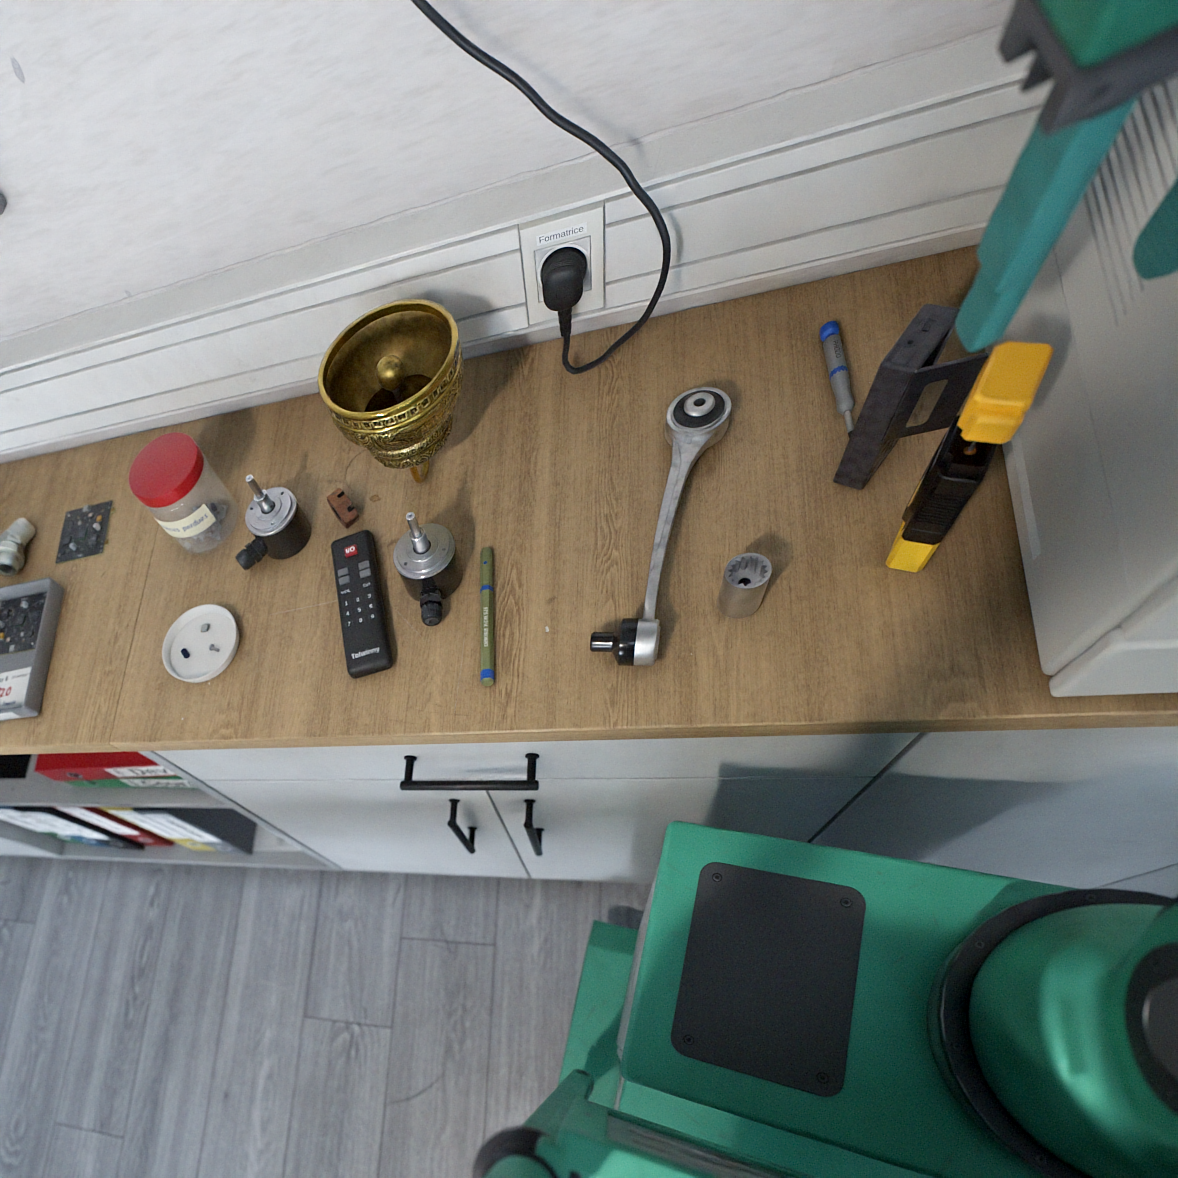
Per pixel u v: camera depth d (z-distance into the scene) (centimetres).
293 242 64.0
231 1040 144.7
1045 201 27.1
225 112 55.1
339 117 54.5
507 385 70.1
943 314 45.2
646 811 81.5
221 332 68.4
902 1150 43.5
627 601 58.7
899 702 49.4
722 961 49.9
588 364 64.4
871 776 64.4
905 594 51.4
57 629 82.2
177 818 121.6
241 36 50.6
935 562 51.3
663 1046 49.7
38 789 120.6
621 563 59.9
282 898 150.6
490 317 63.6
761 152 49.8
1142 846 73.7
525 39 49.0
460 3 47.6
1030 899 41.8
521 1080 123.5
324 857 130.6
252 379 73.0
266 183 59.6
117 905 164.9
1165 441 36.0
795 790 69.6
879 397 47.6
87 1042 156.4
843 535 54.2
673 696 55.0
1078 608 42.6
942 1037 41.4
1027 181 27.5
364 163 57.3
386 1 47.9
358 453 74.2
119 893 165.8
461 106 53.0
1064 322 44.2
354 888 145.5
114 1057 152.9
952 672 48.8
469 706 60.8
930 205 51.6
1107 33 20.9
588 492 63.1
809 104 49.3
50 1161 150.7
